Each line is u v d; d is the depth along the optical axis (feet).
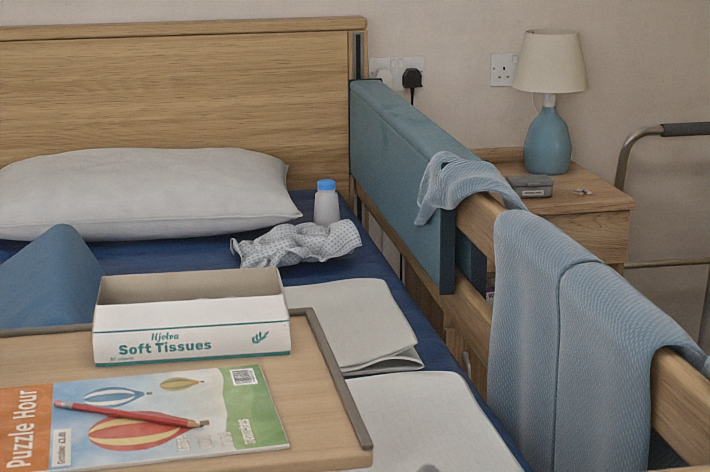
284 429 3.956
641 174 10.452
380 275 7.255
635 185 10.472
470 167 6.200
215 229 7.838
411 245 7.172
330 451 3.800
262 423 3.965
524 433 5.322
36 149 8.957
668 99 10.294
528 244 5.141
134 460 3.719
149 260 7.591
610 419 4.283
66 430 3.928
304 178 9.407
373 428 5.065
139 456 3.745
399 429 4.997
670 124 9.864
